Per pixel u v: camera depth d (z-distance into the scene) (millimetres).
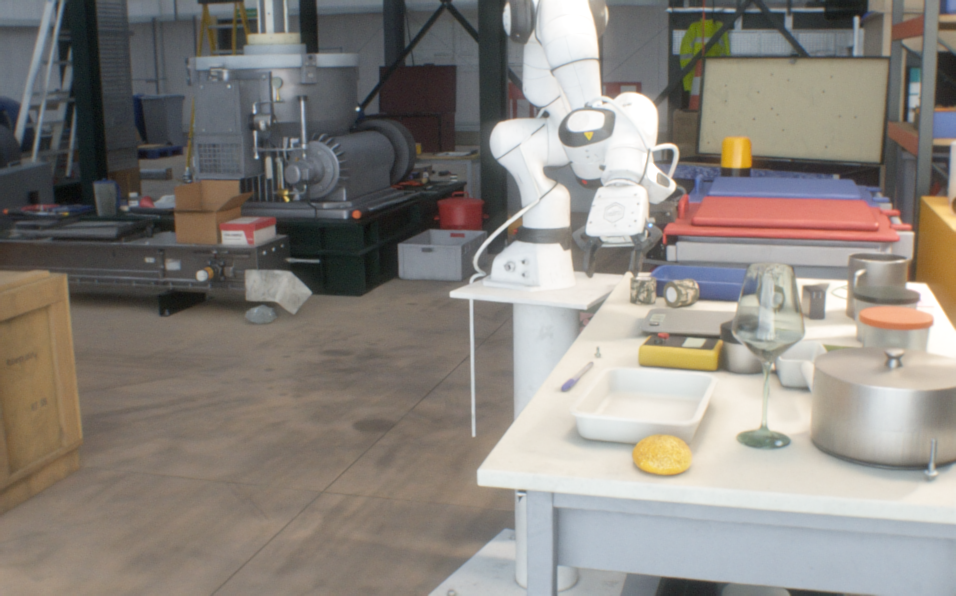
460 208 7126
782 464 1322
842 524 1270
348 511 3202
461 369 4679
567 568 2667
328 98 6421
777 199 2892
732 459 1342
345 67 6520
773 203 2811
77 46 8073
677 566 1380
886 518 1206
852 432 1309
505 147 2458
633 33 16566
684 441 1378
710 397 1467
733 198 2921
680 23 11560
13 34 17997
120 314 5821
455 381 4503
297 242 6289
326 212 6282
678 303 2156
